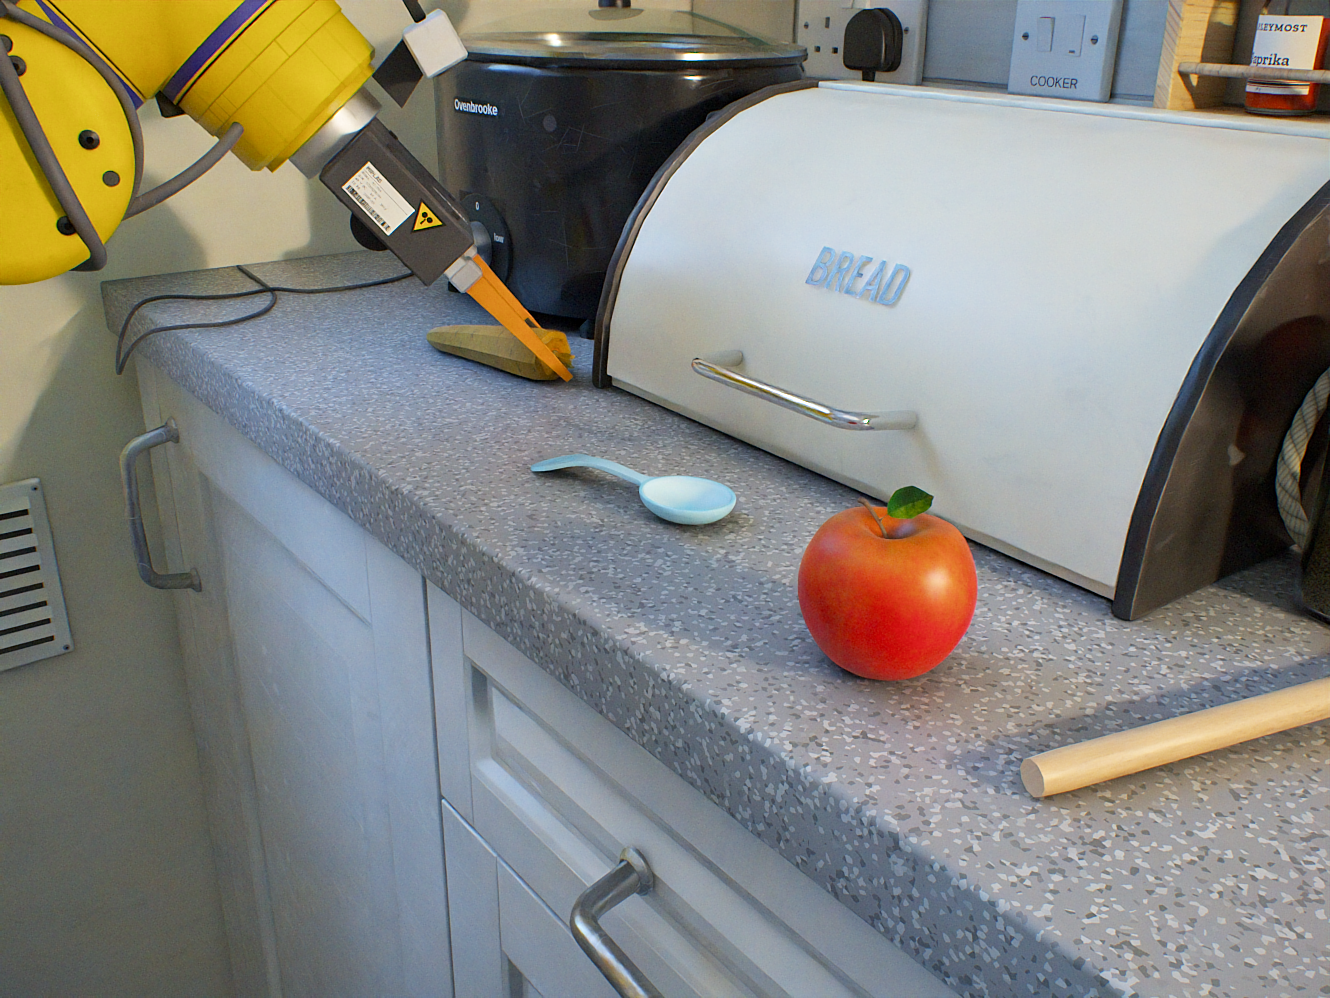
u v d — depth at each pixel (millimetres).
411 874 744
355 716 768
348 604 729
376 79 660
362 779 785
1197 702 423
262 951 1120
